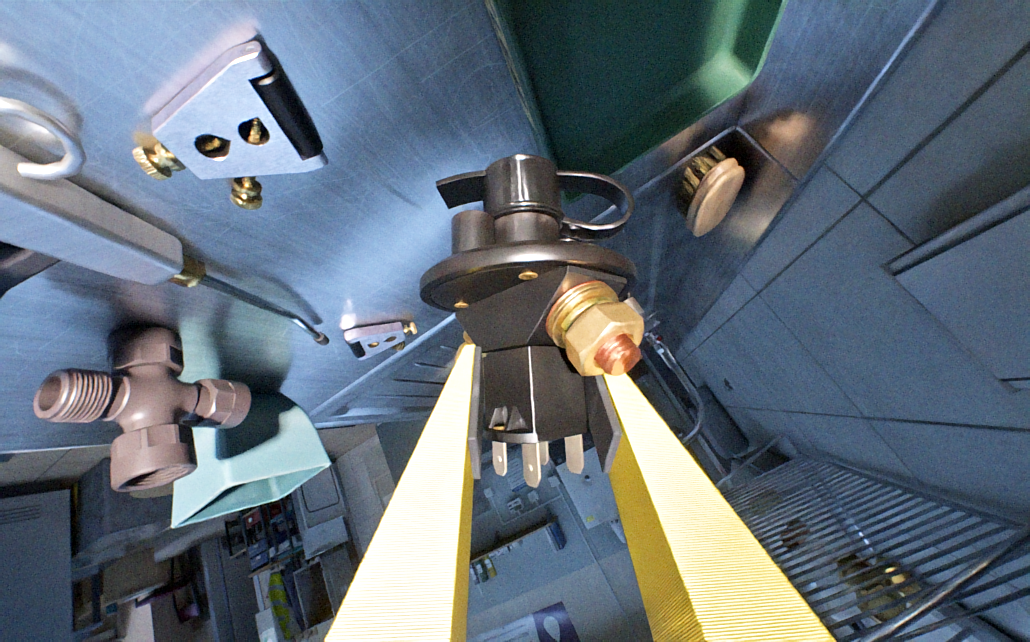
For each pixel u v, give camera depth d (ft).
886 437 1.292
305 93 0.449
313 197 0.582
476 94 0.561
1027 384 0.609
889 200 0.762
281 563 11.812
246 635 14.459
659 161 0.976
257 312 0.750
